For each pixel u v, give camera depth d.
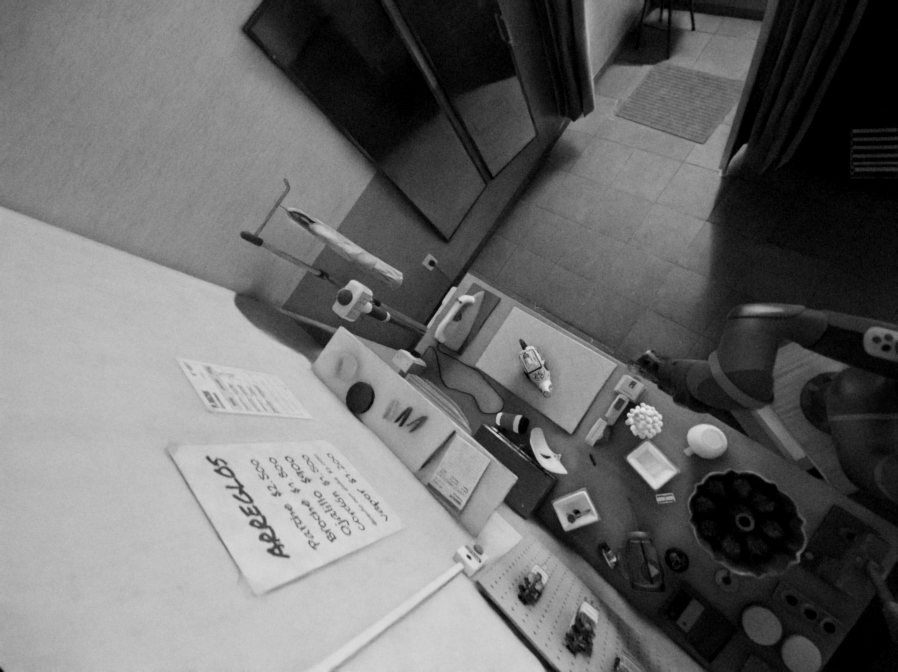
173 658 0.357
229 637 0.405
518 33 1.947
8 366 0.540
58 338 0.660
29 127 0.932
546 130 2.562
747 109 1.762
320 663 0.425
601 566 1.200
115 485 0.481
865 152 1.938
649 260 2.249
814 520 1.039
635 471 1.233
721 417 1.909
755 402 0.659
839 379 0.988
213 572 0.458
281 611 0.465
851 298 1.835
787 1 1.367
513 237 2.647
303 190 1.531
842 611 0.966
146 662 0.341
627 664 0.719
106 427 0.553
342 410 1.115
